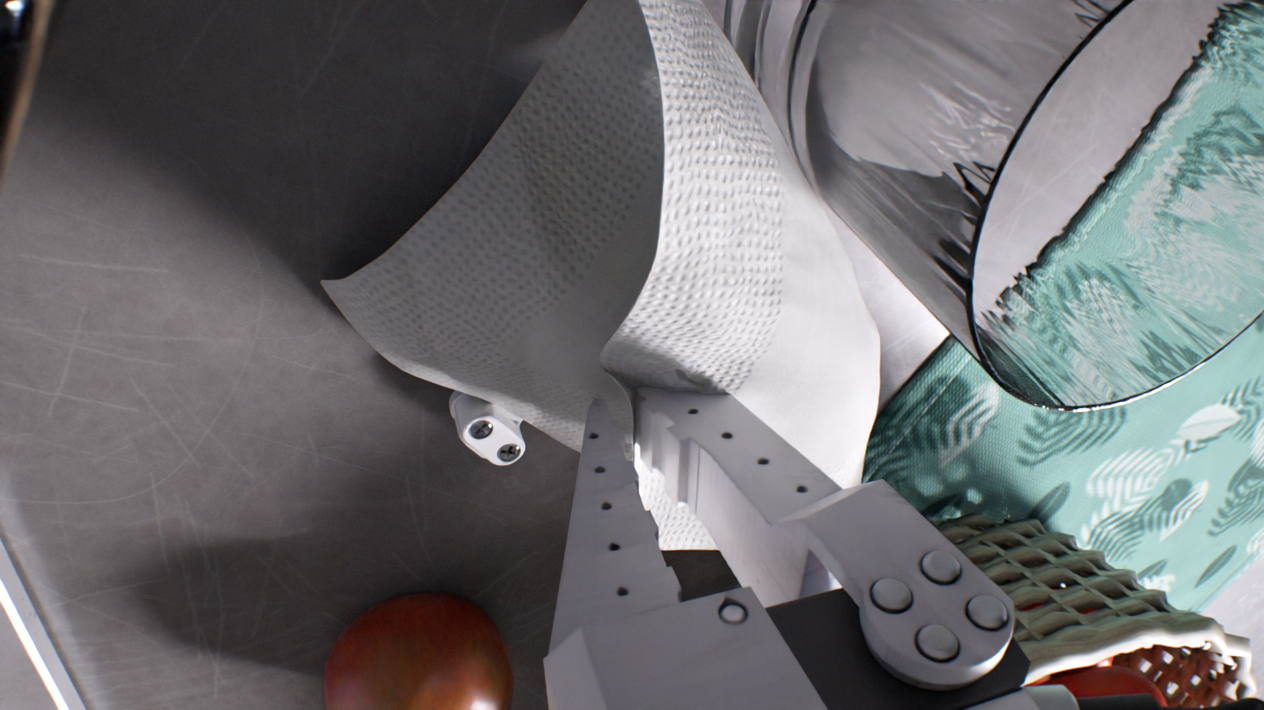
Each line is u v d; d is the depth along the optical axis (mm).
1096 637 252
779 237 167
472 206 178
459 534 264
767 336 177
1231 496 392
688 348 176
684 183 147
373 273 182
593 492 172
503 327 189
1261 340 328
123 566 236
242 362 212
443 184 201
